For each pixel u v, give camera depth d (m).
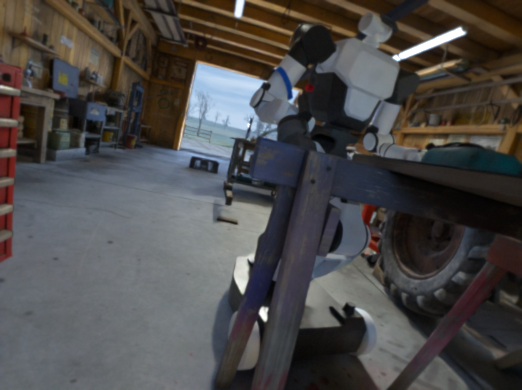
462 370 1.163
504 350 1.407
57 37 3.759
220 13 6.096
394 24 0.905
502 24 3.664
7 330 0.816
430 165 0.380
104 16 4.704
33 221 1.599
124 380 0.767
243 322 0.697
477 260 1.165
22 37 2.914
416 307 1.515
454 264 1.283
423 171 0.392
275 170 0.452
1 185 0.838
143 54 7.712
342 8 4.721
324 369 1.007
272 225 0.576
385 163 0.494
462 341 1.412
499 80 4.496
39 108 2.882
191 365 0.886
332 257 0.960
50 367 0.739
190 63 8.502
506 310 1.995
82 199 2.211
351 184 0.475
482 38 4.409
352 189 0.477
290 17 5.542
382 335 1.317
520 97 4.036
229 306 1.279
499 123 4.426
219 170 6.430
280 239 0.592
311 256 0.429
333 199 0.936
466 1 3.510
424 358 0.846
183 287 1.341
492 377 1.153
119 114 5.825
